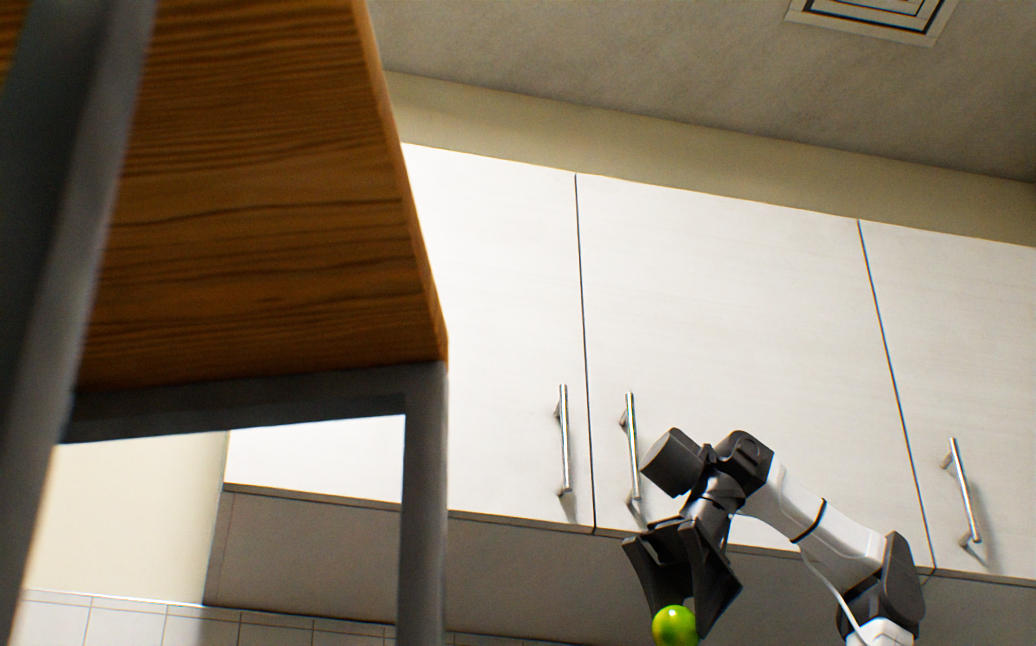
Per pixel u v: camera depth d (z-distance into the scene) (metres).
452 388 2.027
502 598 2.070
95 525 2.118
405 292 0.861
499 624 2.125
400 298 0.865
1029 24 2.825
